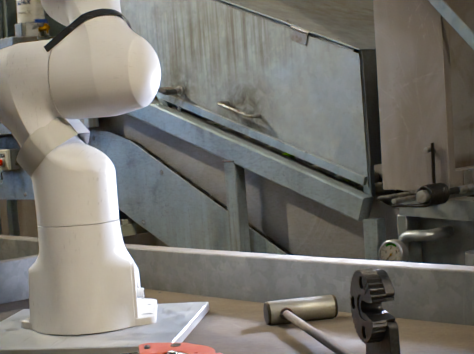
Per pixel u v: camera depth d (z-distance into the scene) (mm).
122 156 3077
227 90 2736
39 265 1342
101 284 1317
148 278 1742
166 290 1708
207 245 2850
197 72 2811
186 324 1328
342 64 2455
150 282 1739
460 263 2288
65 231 1309
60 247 1311
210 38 2763
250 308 1495
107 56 1282
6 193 3554
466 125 2576
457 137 2547
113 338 1267
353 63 2431
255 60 2654
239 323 1387
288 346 1222
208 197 2833
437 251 2330
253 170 2638
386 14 2276
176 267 1681
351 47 2423
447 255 2311
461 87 2559
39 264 1342
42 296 1333
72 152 1318
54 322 1311
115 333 1298
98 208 1319
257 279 1538
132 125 3083
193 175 2913
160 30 2902
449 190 2203
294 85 2568
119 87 1283
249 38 2662
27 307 1632
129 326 1331
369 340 610
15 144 3485
